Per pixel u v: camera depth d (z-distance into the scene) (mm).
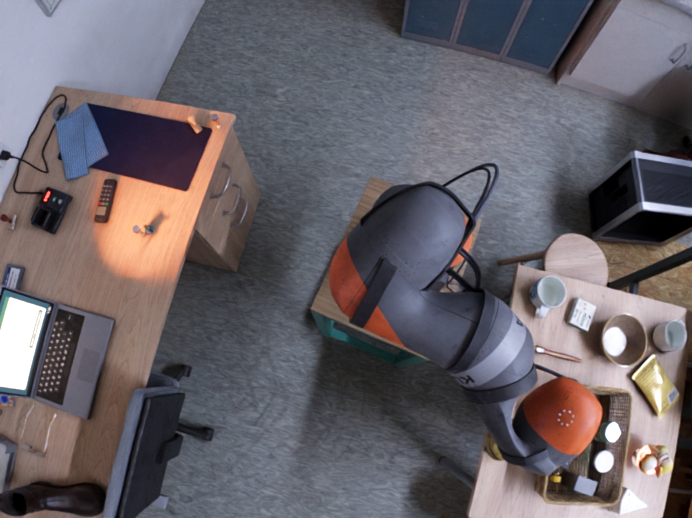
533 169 2352
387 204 632
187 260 2198
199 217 1549
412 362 1593
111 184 1476
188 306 2141
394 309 632
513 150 2378
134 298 1402
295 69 2489
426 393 2055
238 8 2610
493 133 2402
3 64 1309
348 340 1976
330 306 1382
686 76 2019
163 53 2363
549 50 2309
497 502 1258
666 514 1728
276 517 1901
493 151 2374
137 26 2039
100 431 1291
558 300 1389
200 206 1485
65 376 1316
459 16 2270
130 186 1500
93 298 1399
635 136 2428
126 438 1146
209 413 2016
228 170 1718
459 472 1636
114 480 1113
